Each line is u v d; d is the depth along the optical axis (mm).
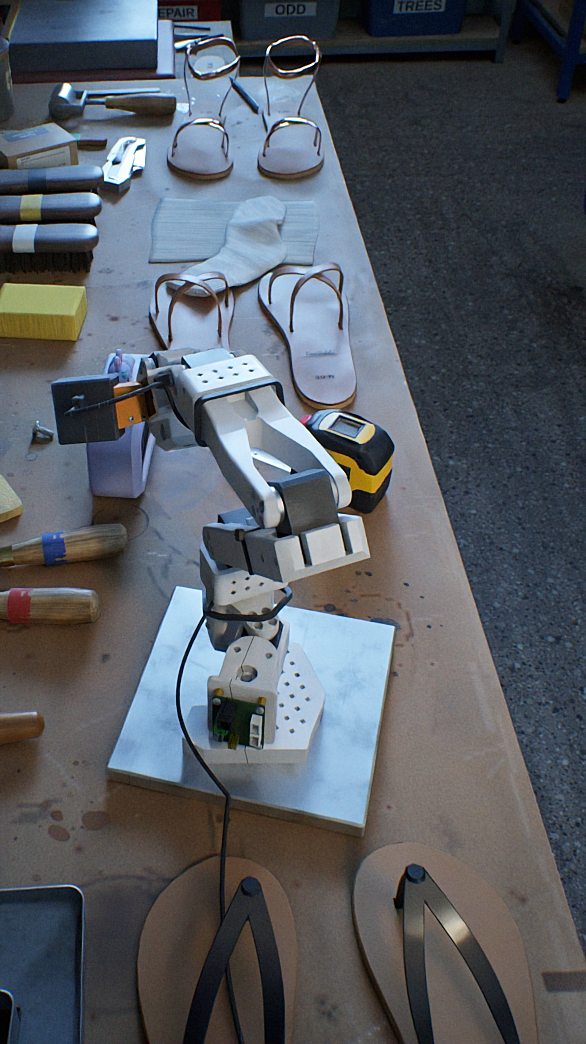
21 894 637
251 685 654
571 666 1922
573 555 2137
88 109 1619
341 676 759
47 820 692
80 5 1951
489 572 2106
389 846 663
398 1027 581
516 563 2124
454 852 668
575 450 2391
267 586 705
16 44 1803
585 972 609
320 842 675
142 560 873
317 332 1115
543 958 616
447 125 3806
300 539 568
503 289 2932
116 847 676
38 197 1293
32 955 622
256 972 605
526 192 3384
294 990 597
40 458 977
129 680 778
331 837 678
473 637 802
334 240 1284
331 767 701
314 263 1243
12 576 862
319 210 1346
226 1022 585
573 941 623
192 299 1171
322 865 663
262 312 1162
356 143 3703
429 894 583
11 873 664
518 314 2832
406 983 569
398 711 752
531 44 4433
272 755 699
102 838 681
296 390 1047
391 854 659
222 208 1353
